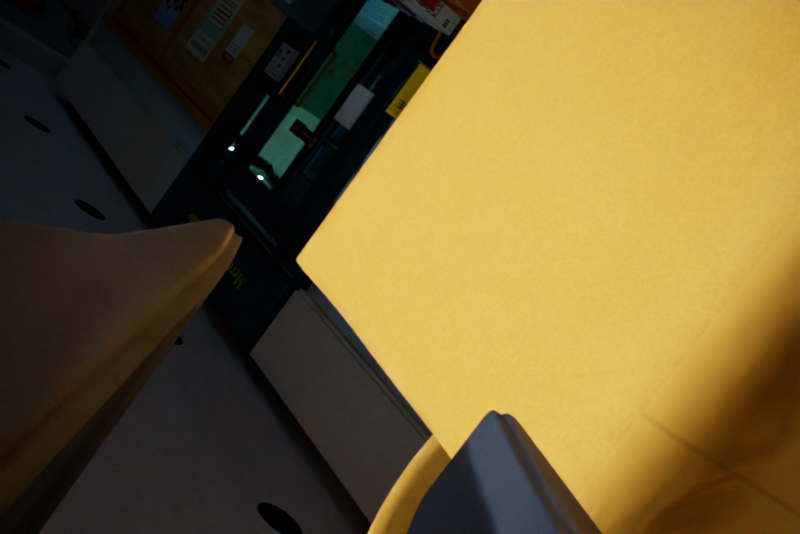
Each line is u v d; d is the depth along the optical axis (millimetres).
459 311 204
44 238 54
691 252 164
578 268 185
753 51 178
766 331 159
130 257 61
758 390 163
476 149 227
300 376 5525
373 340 221
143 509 3746
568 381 171
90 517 3465
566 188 197
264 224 6370
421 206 232
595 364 168
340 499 5110
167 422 4577
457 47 249
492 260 204
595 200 190
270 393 5876
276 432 5369
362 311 230
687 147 179
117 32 9071
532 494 78
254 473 4701
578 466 162
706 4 193
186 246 72
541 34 229
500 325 193
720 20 188
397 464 4805
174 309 60
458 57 246
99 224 6685
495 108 229
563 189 198
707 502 170
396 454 4835
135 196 8036
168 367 5192
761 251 156
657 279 167
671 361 159
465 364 195
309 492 4928
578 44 217
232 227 89
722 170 168
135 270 60
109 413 54
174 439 4464
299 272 5901
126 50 9716
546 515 75
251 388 5737
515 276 196
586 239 187
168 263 65
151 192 7462
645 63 198
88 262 55
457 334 201
